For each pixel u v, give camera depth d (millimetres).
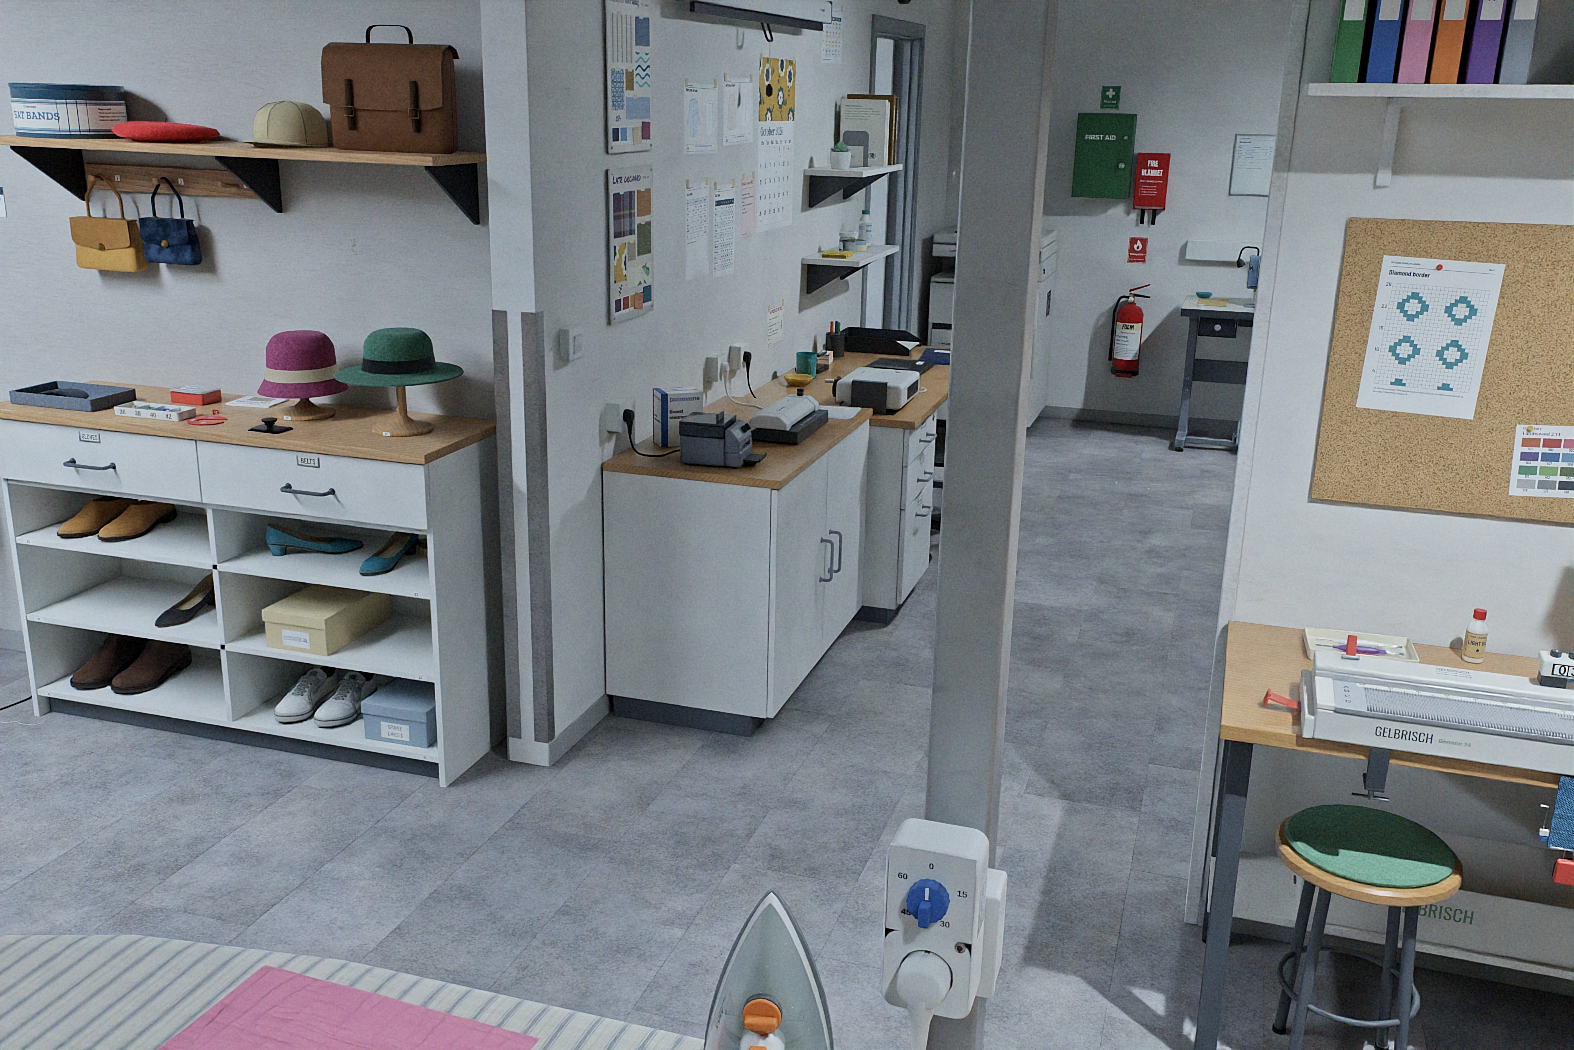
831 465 4439
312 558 3935
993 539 1013
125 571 4460
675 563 4084
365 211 3873
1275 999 3023
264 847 3527
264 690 4127
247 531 3977
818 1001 1239
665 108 4244
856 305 6591
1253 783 3155
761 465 4069
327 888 3354
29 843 3530
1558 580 2854
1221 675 3107
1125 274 8046
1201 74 7653
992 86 931
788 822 3694
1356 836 2680
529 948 3137
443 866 3456
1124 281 8058
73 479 3912
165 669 4272
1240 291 7886
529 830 3629
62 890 3331
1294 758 3112
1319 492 2934
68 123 3782
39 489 4124
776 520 3954
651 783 3885
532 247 3555
